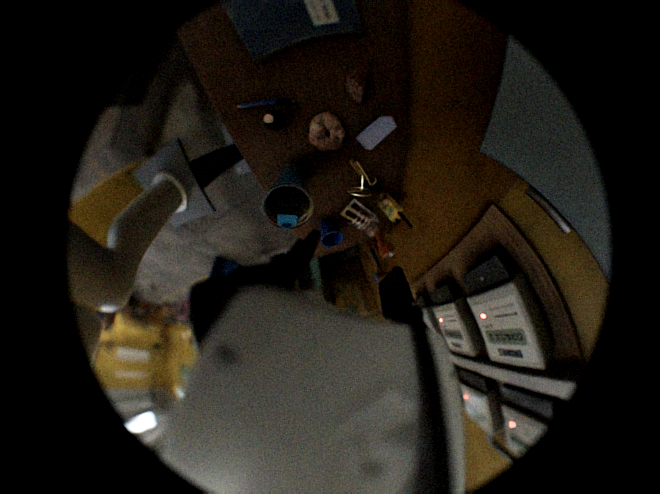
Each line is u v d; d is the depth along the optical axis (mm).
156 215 78
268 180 266
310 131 193
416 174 290
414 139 223
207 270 1473
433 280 347
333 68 88
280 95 115
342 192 367
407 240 491
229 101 82
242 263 1647
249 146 179
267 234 1364
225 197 808
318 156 256
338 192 364
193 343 1667
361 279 2153
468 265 192
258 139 176
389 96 145
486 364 89
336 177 319
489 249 131
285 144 208
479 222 142
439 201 248
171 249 825
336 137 207
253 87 82
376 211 475
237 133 144
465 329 166
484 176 105
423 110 140
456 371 189
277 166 245
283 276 51
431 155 203
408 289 78
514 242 77
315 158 259
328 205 396
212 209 224
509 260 86
